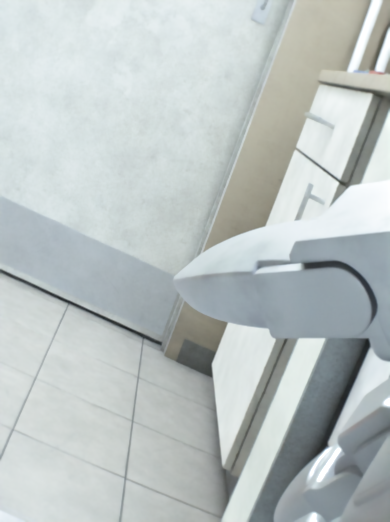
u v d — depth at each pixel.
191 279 0.172
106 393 1.806
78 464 1.460
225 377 1.800
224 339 1.982
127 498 1.427
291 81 2.030
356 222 0.141
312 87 2.033
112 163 2.140
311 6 1.986
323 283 0.145
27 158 2.136
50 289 2.220
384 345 0.146
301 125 2.056
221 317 0.172
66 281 2.214
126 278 2.212
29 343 1.865
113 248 2.192
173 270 2.208
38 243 2.189
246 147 2.069
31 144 2.127
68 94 2.097
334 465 0.225
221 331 2.183
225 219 2.112
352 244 0.137
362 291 0.140
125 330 2.249
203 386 2.120
